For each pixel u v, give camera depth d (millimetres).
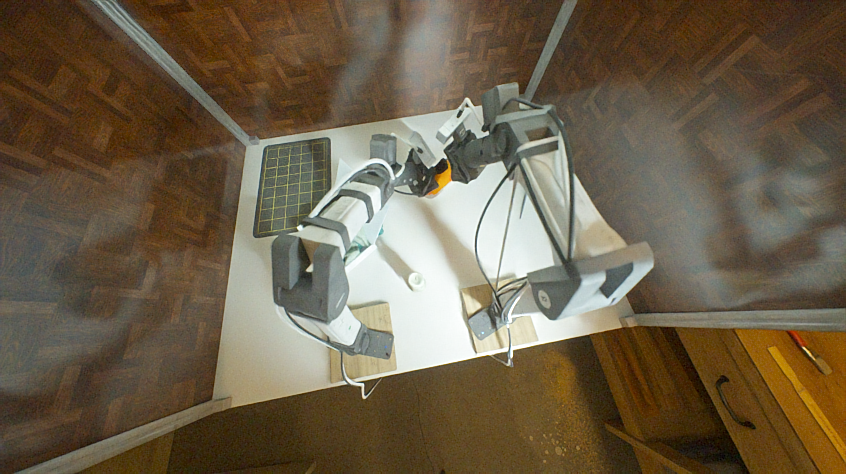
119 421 435
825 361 614
